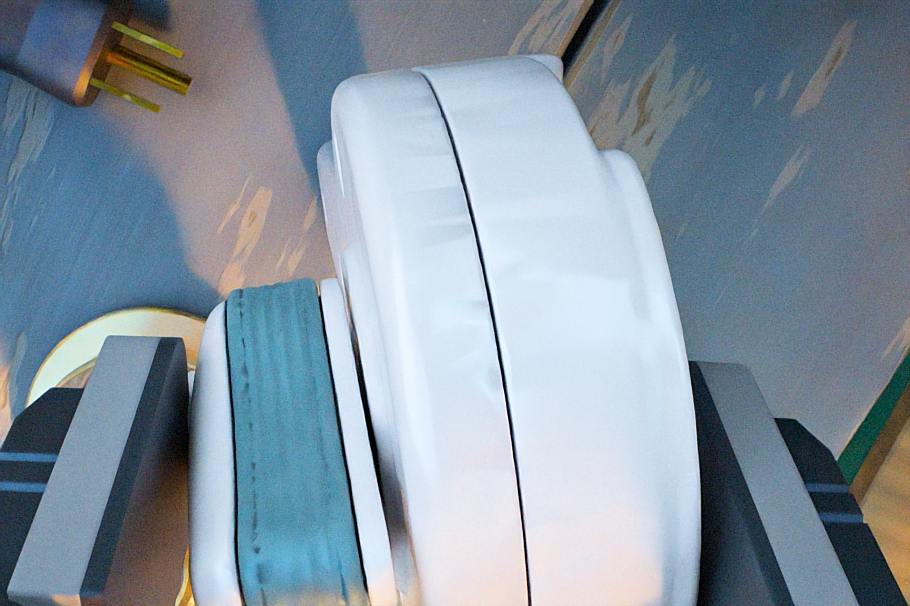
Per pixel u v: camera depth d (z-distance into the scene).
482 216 0.084
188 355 0.272
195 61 0.250
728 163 0.276
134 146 0.256
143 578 0.088
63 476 0.083
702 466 0.095
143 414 0.090
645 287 0.083
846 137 0.277
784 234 0.286
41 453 0.091
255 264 0.271
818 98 0.272
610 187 0.085
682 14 0.260
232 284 0.272
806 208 0.284
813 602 0.078
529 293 0.082
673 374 0.083
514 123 0.089
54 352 0.266
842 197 0.284
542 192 0.085
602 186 0.085
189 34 0.247
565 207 0.084
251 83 0.254
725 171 0.277
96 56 0.223
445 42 0.256
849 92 0.273
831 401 0.307
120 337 0.099
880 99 0.274
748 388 0.100
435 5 0.252
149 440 0.088
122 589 0.080
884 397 0.496
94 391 0.092
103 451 0.086
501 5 0.254
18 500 0.086
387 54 0.255
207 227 0.266
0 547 0.082
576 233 0.083
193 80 0.252
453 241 0.083
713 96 0.269
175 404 0.100
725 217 0.282
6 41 0.220
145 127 0.254
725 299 0.291
